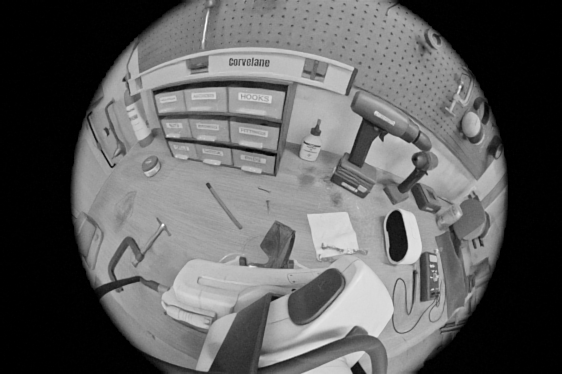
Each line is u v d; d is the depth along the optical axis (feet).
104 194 0.659
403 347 0.400
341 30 0.546
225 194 1.009
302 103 1.199
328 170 1.366
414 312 0.594
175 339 0.338
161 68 0.485
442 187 1.570
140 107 0.824
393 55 0.576
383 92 0.874
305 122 1.356
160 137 1.309
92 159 1.305
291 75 0.637
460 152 0.934
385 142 1.335
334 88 0.657
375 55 0.640
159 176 0.976
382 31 0.437
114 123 1.201
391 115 0.671
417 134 0.650
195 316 0.228
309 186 1.196
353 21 0.450
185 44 0.594
